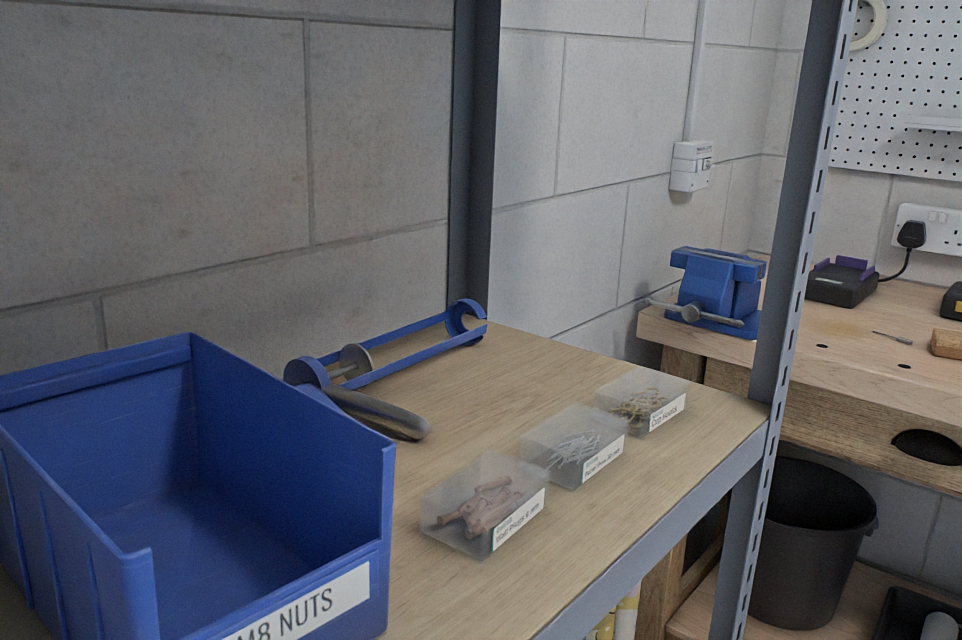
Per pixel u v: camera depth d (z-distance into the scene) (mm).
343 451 461
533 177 1090
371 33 803
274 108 733
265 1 699
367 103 821
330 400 690
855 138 1630
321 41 757
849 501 1642
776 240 756
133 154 637
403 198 896
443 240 969
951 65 1497
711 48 1443
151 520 555
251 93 710
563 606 494
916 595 1598
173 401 577
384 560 443
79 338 637
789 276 756
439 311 995
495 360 877
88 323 640
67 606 406
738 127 1633
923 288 1602
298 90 749
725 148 1605
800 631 1572
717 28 1444
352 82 799
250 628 381
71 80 587
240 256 741
